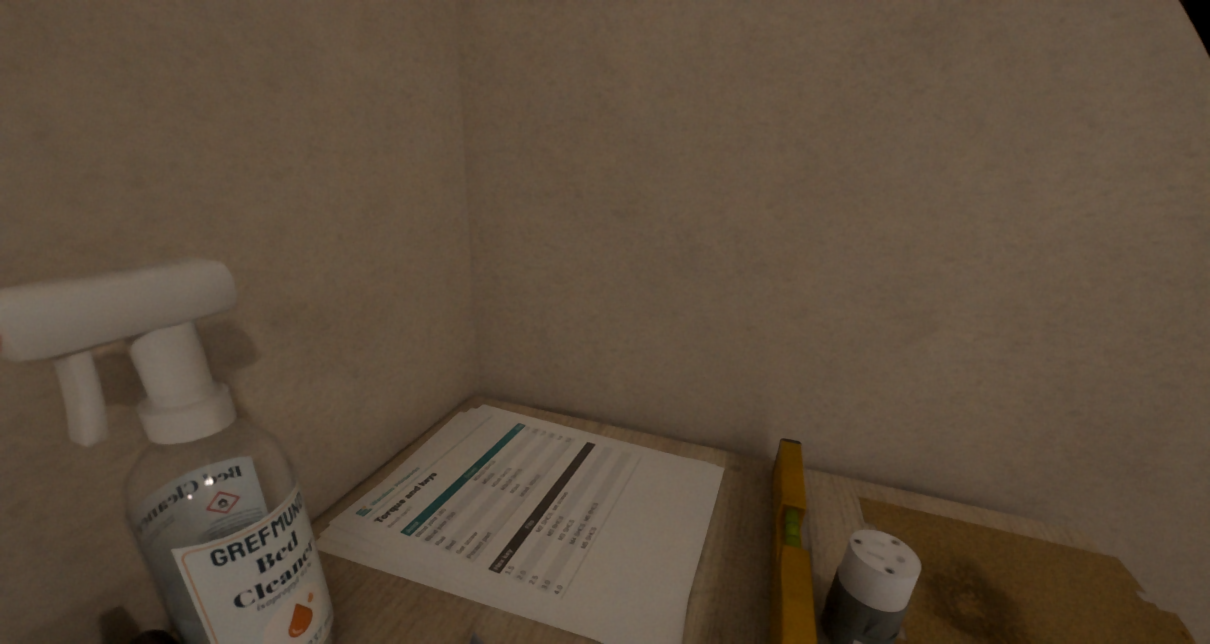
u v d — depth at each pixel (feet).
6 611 0.767
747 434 1.692
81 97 0.750
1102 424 1.305
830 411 1.556
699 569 1.147
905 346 1.405
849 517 1.326
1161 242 1.130
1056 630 1.026
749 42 1.269
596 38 1.396
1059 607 1.079
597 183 1.554
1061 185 1.155
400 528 1.231
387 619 1.002
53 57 0.714
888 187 1.277
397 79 1.338
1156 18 0.999
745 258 1.476
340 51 1.156
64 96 0.732
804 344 1.508
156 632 0.721
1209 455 1.245
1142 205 1.119
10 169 0.693
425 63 1.429
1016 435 1.388
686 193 1.468
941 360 1.385
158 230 0.871
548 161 1.585
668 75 1.365
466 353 1.921
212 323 0.984
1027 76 1.107
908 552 0.912
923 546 1.231
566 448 1.584
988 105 1.148
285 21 1.022
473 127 1.634
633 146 1.472
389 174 1.371
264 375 1.112
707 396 1.694
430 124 1.495
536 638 0.973
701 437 1.763
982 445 1.430
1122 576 1.166
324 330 1.251
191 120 0.891
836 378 1.511
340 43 1.152
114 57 0.778
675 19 1.309
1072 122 1.109
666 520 1.287
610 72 1.417
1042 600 1.094
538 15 1.429
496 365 1.981
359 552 1.162
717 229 1.474
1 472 0.737
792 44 1.238
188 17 0.862
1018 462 1.413
